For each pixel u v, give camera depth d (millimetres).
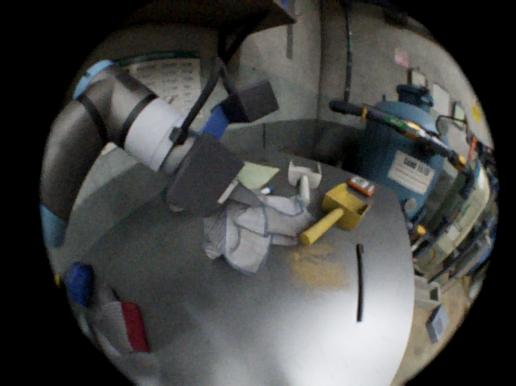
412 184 449
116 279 96
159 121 72
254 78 409
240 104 75
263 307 121
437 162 308
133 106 51
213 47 216
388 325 73
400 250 162
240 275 153
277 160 452
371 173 658
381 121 356
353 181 320
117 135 53
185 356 55
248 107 78
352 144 1147
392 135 459
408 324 57
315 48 651
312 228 166
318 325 100
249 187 312
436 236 326
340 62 736
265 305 123
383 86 646
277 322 107
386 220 226
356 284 134
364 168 715
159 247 169
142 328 59
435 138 217
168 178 313
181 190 88
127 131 57
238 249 160
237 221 173
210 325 96
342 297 124
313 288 139
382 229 208
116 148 156
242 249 162
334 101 428
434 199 730
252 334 94
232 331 95
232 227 187
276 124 674
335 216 190
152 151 78
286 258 175
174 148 91
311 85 852
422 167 375
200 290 130
